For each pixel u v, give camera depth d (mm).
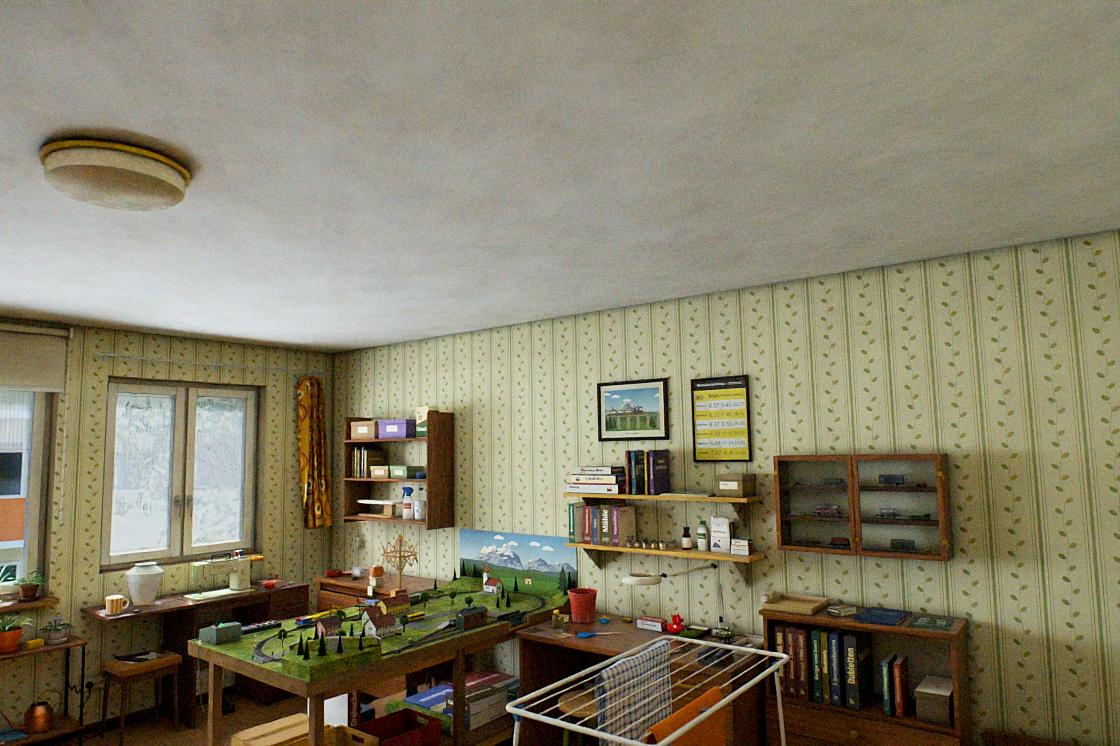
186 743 4075
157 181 1884
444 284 3467
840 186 2224
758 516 3522
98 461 4400
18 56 1403
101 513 4389
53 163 1792
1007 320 2925
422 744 3373
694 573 3711
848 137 1866
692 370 3808
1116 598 2631
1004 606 2853
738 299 3675
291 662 2824
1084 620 2686
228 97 1598
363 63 1471
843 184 2207
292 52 1423
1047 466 2801
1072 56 1470
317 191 2195
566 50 1437
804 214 2494
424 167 2025
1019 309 2901
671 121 1762
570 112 1707
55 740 4082
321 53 1429
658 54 1457
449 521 4794
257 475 5337
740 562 3481
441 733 3590
